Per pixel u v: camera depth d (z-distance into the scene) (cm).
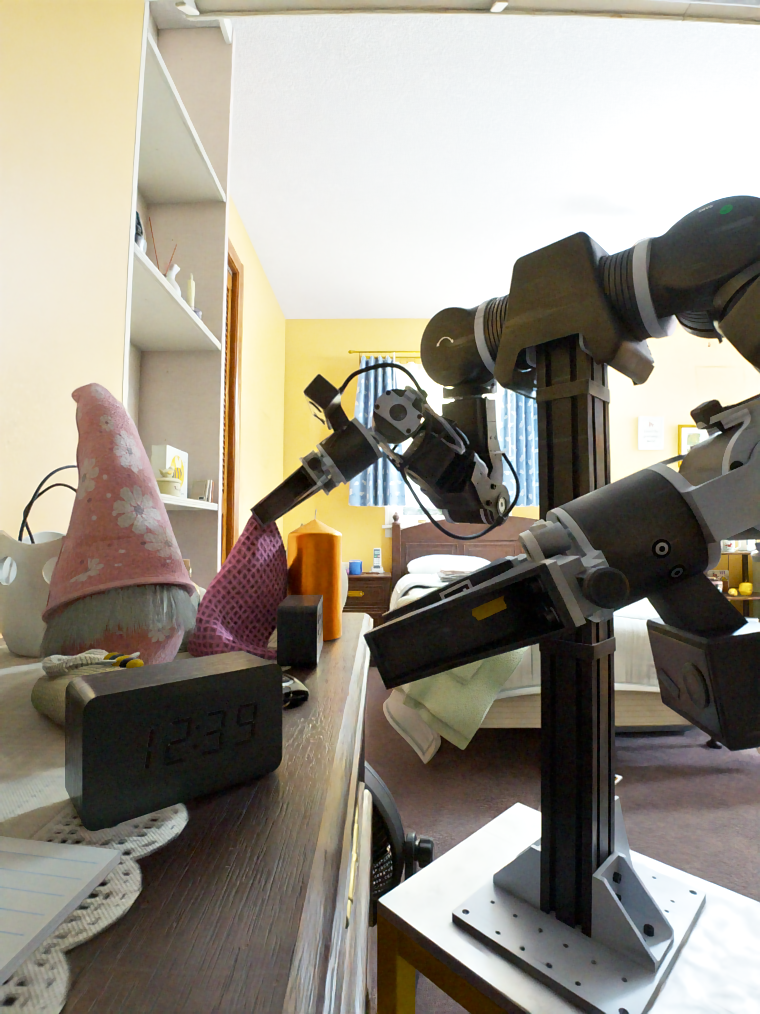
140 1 97.5
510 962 48.9
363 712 40.3
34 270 69.7
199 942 15.4
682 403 388.7
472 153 218.7
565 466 55.0
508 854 66.5
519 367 62.4
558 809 54.0
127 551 41.6
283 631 48.6
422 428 64.5
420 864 90.4
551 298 54.1
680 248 45.7
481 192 244.9
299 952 15.3
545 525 22.9
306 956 15.4
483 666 172.5
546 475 56.6
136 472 46.1
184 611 44.8
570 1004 44.0
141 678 24.2
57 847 19.1
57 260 74.8
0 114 61.9
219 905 17.1
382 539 384.7
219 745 25.1
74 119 77.6
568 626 17.3
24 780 25.4
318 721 34.8
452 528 378.8
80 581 40.2
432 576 308.3
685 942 50.7
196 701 24.4
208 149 157.8
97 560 41.2
